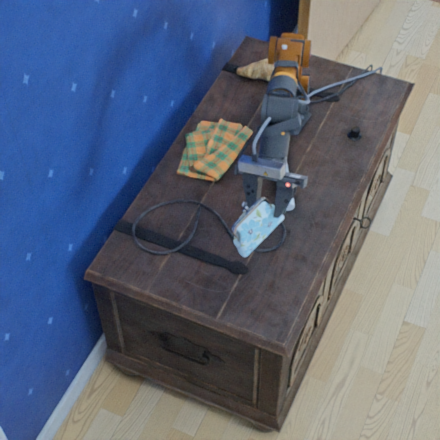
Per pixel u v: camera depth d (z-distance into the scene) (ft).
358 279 8.246
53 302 6.429
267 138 5.420
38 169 5.517
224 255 6.421
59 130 5.605
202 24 7.386
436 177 9.058
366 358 7.701
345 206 6.704
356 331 7.880
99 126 6.150
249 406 6.967
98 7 5.540
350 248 7.708
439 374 7.590
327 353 7.739
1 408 6.201
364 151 7.074
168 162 7.027
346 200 6.743
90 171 6.263
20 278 5.794
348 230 7.183
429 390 7.492
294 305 6.130
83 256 6.666
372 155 7.044
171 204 6.742
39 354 6.509
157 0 6.355
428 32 10.564
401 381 7.551
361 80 7.620
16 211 5.432
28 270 5.865
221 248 6.463
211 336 6.332
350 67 7.734
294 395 7.123
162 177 6.923
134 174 7.083
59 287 6.439
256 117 7.345
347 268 7.877
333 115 7.345
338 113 7.360
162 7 6.482
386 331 7.876
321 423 7.310
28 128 5.225
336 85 7.586
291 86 5.506
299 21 8.860
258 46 7.934
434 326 7.902
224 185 6.861
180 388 7.180
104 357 7.744
